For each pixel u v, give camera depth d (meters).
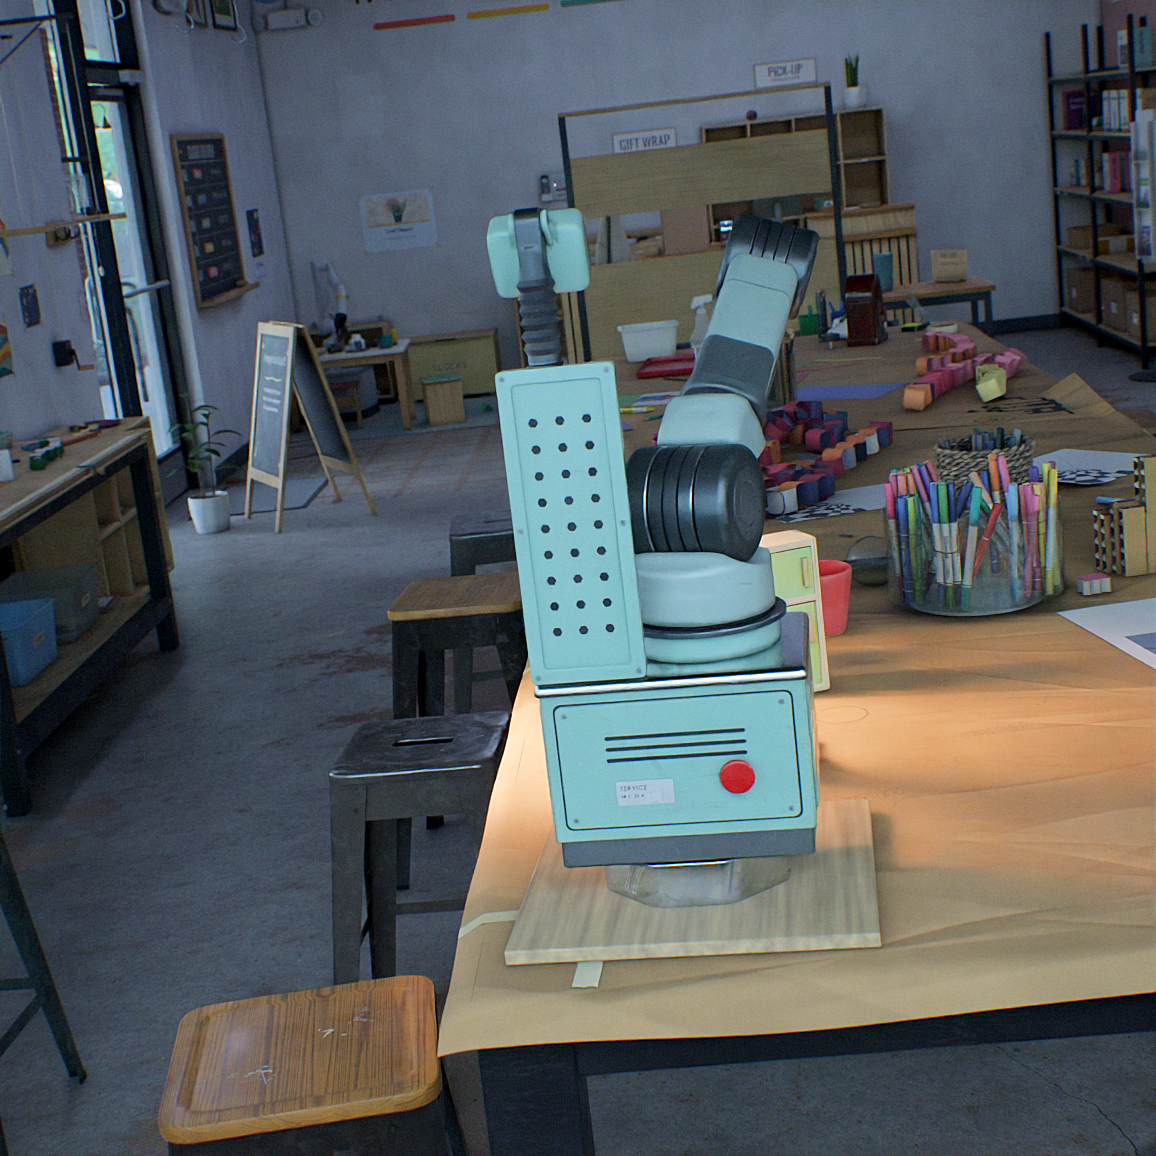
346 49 12.682
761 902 1.861
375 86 12.728
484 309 13.031
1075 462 3.848
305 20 12.595
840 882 1.886
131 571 7.714
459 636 4.345
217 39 11.549
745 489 1.835
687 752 1.817
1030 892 1.852
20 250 7.641
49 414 7.787
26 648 5.893
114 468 6.422
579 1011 1.733
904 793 2.149
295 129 12.817
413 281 13.010
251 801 5.189
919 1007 1.693
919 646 2.708
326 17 12.642
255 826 4.989
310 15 12.548
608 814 1.842
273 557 8.367
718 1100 3.339
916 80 12.553
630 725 1.818
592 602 1.796
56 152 8.226
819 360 5.776
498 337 13.070
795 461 4.214
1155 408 9.483
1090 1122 3.137
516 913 1.942
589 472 1.767
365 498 9.076
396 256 12.977
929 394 4.760
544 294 1.736
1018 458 3.269
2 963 4.301
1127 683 2.442
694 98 8.412
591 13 12.555
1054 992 1.687
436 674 4.716
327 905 4.407
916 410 4.697
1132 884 1.844
